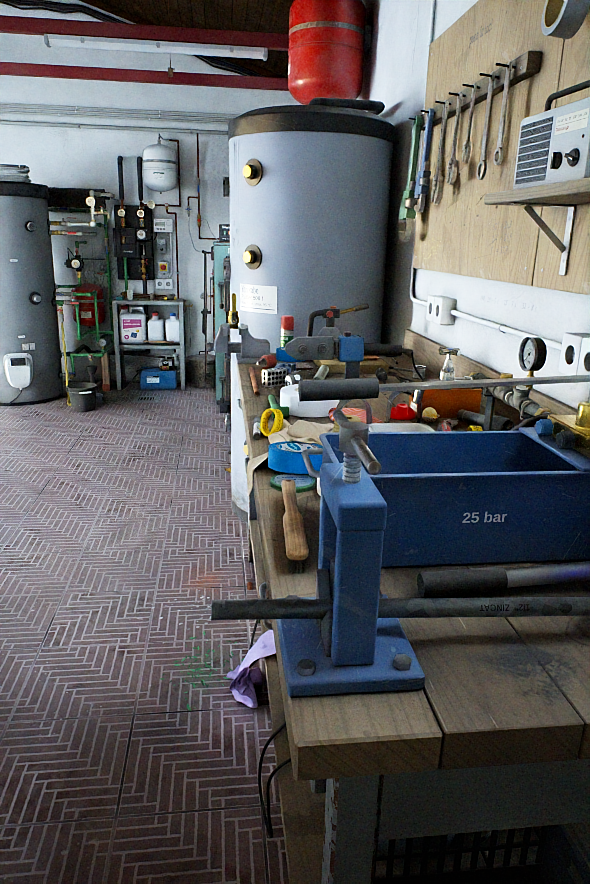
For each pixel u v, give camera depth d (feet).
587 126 3.626
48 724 5.897
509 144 5.418
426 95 7.541
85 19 16.918
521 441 3.488
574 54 4.420
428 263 7.540
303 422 4.434
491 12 5.740
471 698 2.105
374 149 8.231
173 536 9.655
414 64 8.208
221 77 14.754
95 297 17.728
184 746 5.685
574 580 2.750
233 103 17.934
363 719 2.000
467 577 2.674
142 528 9.891
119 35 11.405
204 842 4.789
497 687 2.161
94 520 10.122
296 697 2.088
